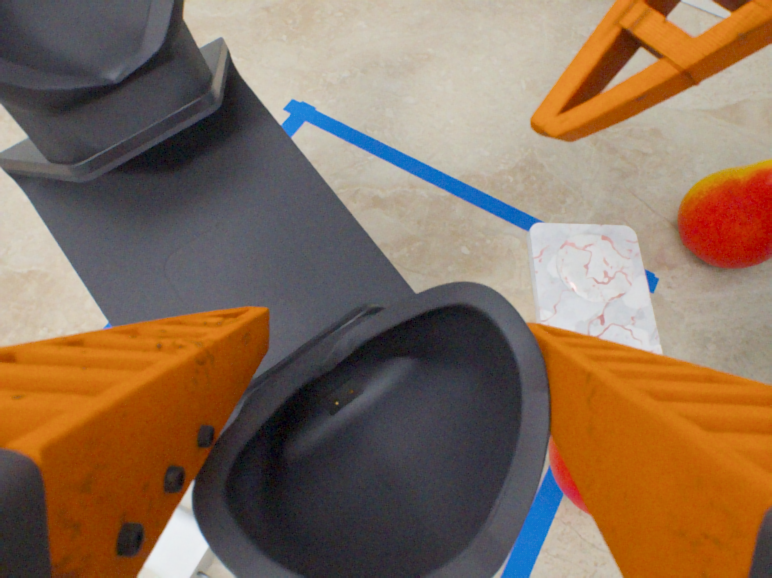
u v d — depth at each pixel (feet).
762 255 1.175
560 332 0.345
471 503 0.291
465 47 1.575
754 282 1.288
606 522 0.213
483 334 0.328
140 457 0.182
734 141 1.470
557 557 1.020
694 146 1.456
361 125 1.436
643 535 0.184
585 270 1.208
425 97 1.487
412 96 1.487
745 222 1.134
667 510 0.169
